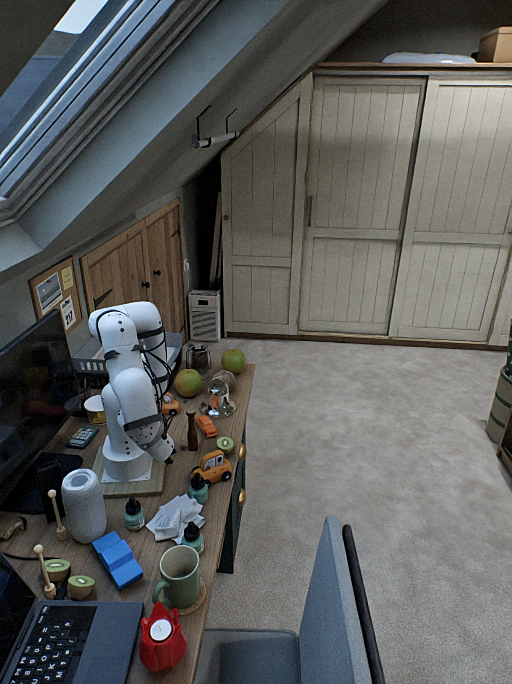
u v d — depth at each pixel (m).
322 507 2.158
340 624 0.777
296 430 2.687
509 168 3.041
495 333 3.525
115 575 0.974
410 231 3.275
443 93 2.889
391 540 1.993
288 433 2.661
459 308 3.499
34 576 1.005
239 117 2.347
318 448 2.543
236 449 1.398
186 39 1.101
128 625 0.895
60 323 1.324
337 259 3.452
